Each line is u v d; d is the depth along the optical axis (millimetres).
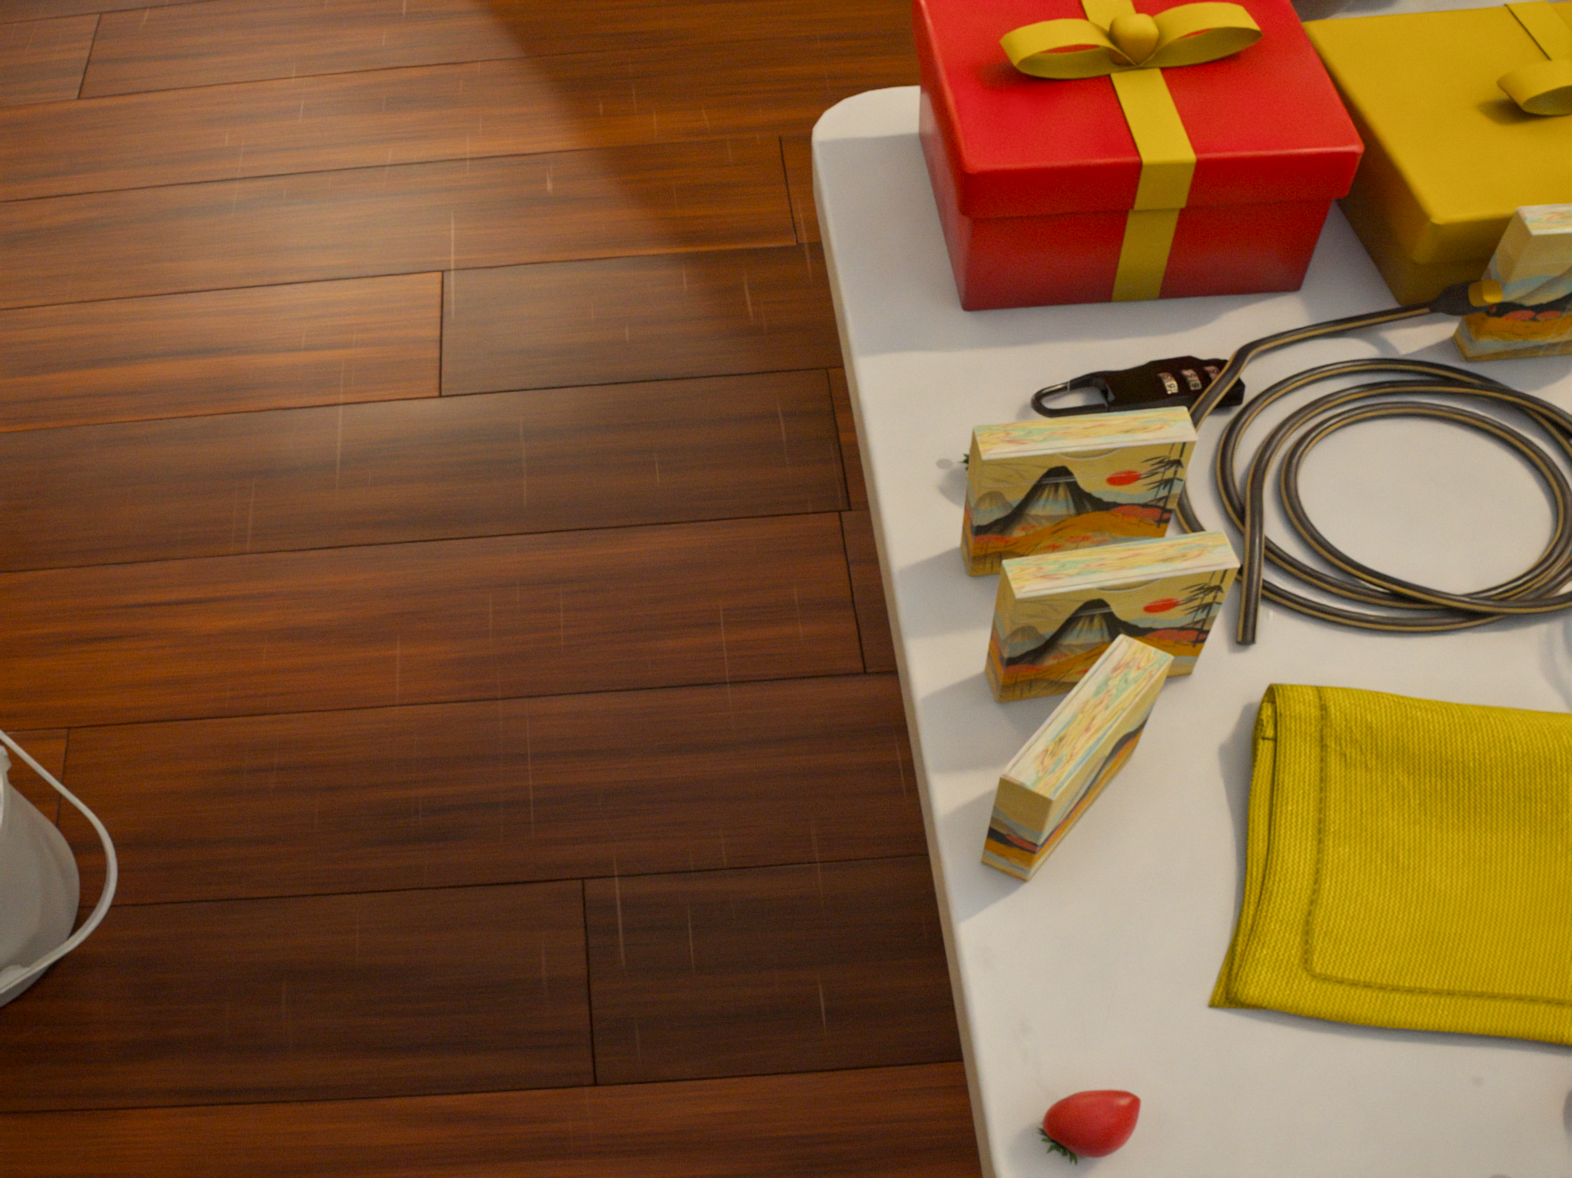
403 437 1607
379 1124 1235
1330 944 546
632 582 1503
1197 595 550
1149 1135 519
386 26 1971
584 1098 1242
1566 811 563
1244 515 645
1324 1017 533
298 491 1576
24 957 1269
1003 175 631
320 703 1445
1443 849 564
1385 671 611
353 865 1357
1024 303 714
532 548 1528
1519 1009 530
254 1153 1224
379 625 1488
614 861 1352
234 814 1387
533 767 1402
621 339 1667
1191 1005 543
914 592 638
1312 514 652
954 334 710
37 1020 1289
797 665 1448
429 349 1670
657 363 1647
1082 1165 515
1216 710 605
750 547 1519
